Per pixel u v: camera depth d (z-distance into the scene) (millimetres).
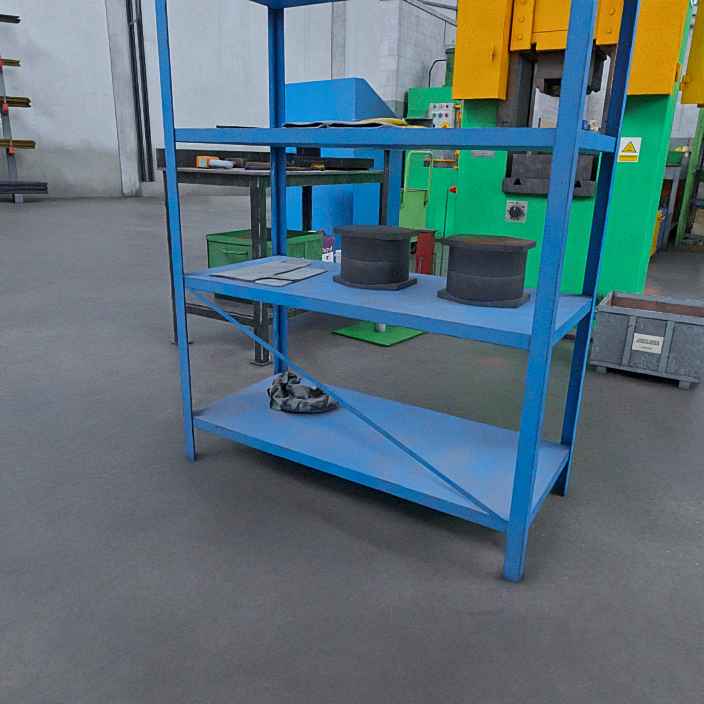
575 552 1393
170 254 2704
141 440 1879
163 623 1151
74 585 1245
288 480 1670
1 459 1742
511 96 3046
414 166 6579
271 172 1867
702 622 1190
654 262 5585
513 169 3153
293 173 2471
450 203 6469
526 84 3212
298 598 1225
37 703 978
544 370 1138
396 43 6158
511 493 1369
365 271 1481
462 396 2296
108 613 1172
